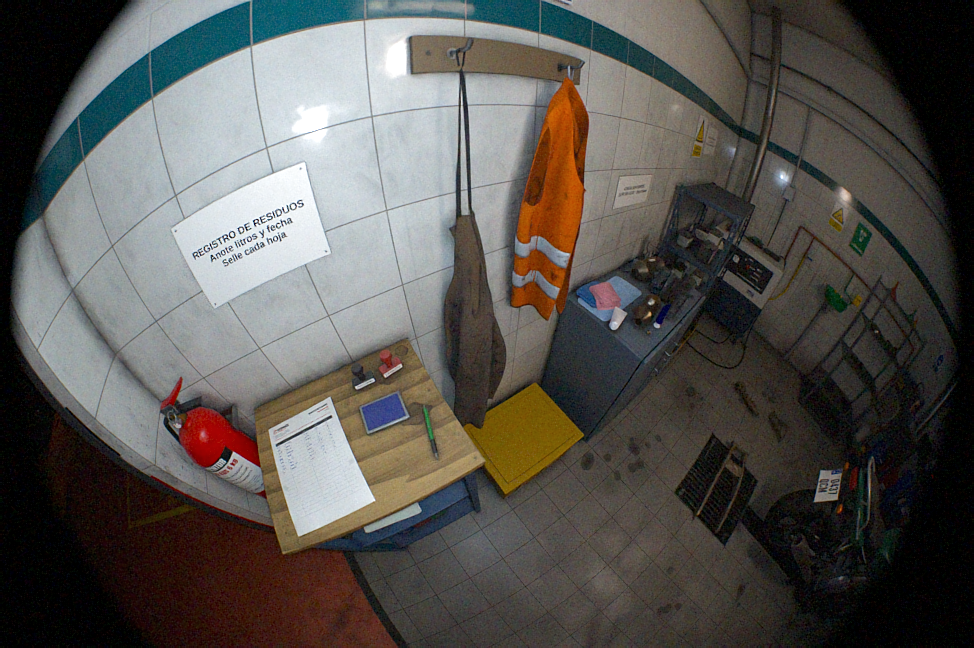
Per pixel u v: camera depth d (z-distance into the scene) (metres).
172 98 0.130
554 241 0.756
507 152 0.602
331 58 0.278
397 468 0.514
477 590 0.923
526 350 1.266
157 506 0.702
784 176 1.282
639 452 1.434
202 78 0.152
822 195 0.980
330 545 0.477
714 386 1.719
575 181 0.626
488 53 0.395
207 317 0.390
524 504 1.270
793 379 1.625
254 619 0.492
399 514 0.746
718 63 0.767
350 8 0.223
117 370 0.213
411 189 0.535
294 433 0.543
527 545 1.102
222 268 0.369
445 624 0.770
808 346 1.519
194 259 0.317
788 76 0.674
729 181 1.843
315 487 0.458
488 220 0.704
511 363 1.258
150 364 0.308
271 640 0.426
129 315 0.235
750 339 2.054
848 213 0.768
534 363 1.408
